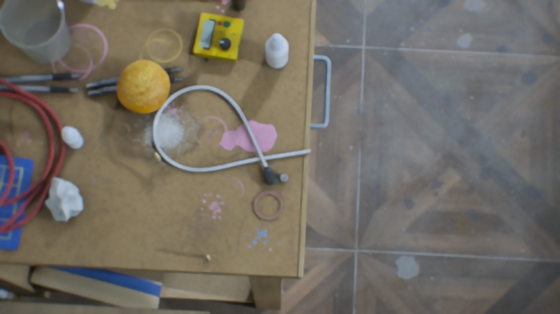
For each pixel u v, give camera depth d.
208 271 1.486
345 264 2.350
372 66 2.450
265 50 1.510
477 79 2.444
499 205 2.380
